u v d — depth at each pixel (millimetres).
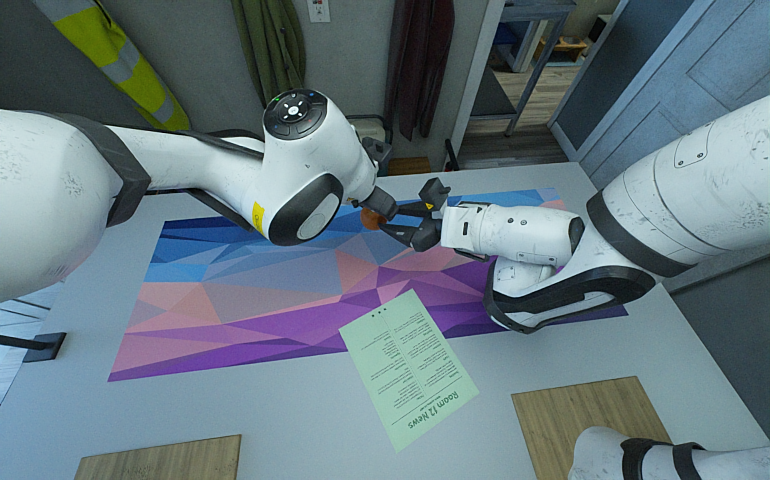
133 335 644
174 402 577
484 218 423
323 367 617
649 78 1296
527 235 382
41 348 611
